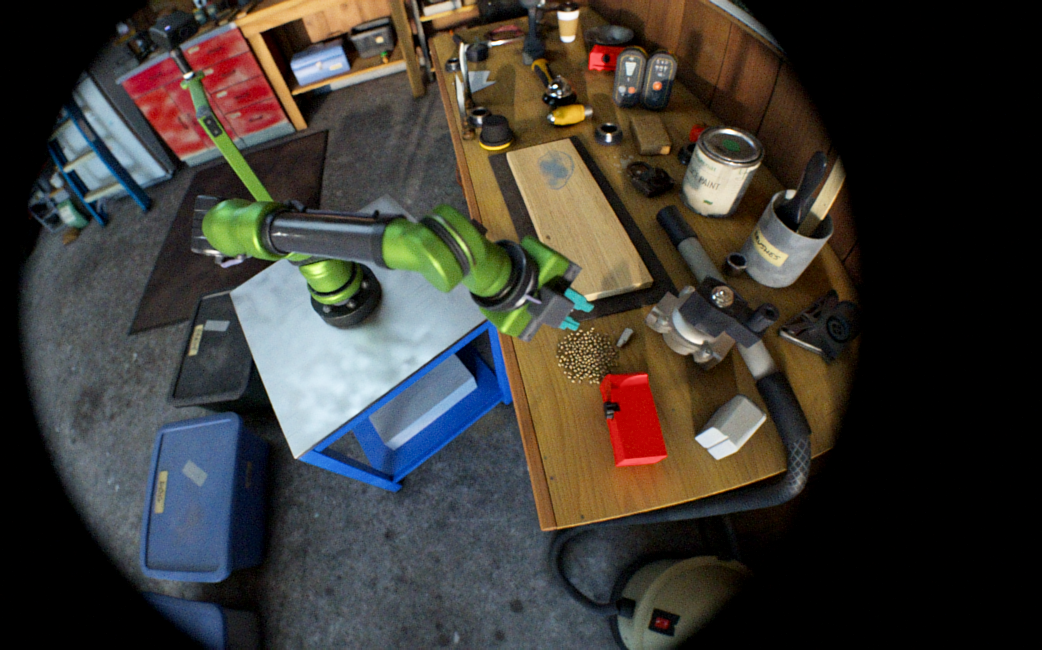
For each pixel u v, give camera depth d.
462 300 0.860
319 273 0.768
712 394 0.469
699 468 0.424
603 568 1.056
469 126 0.868
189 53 2.287
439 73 1.119
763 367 0.440
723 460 0.422
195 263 2.270
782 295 0.519
